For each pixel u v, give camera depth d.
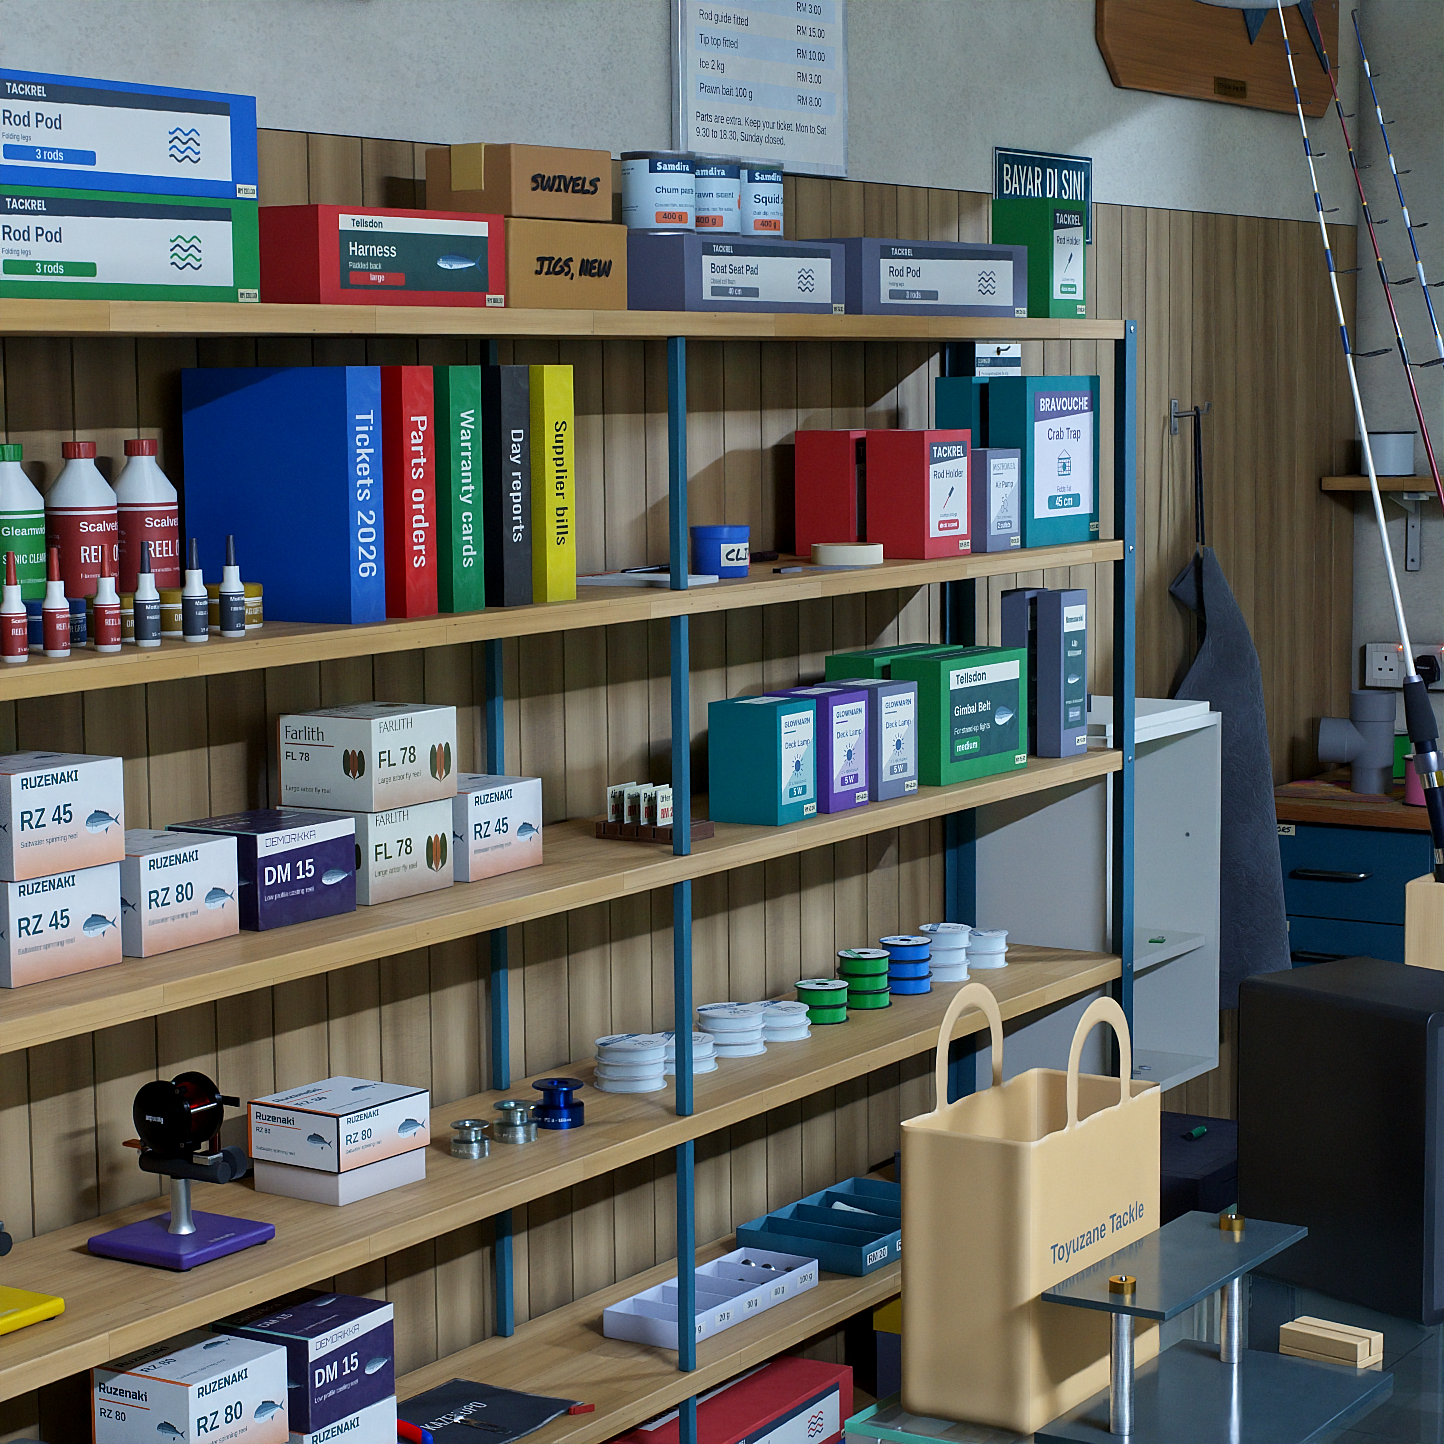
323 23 3.549
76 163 2.863
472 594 3.395
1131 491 4.664
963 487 4.310
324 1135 3.353
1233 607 5.478
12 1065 3.224
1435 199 6.081
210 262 3.028
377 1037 3.723
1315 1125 2.433
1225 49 5.560
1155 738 4.908
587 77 3.981
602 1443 3.910
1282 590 5.948
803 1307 4.040
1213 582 5.468
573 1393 3.709
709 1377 3.810
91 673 2.862
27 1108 3.245
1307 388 5.999
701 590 3.706
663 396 4.161
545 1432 3.573
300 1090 3.462
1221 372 5.661
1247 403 5.766
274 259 3.194
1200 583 5.509
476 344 3.816
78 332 2.891
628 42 4.053
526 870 3.617
